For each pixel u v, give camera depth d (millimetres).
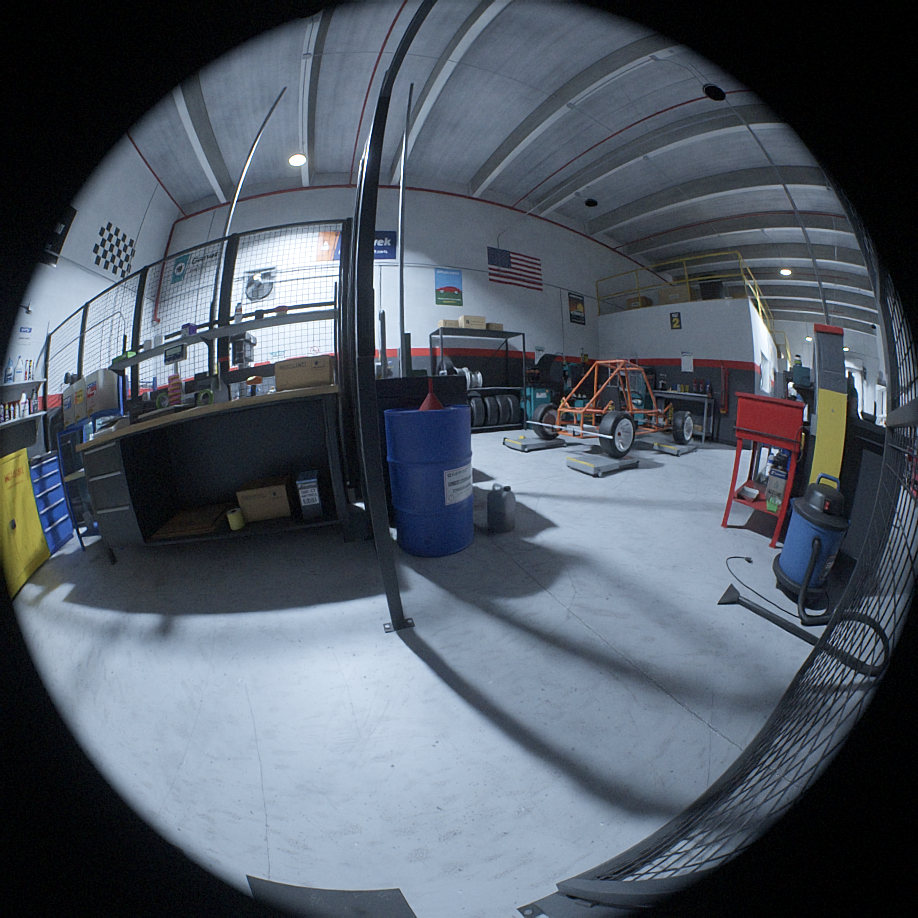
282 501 1595
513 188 4767
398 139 2921
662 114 1175
